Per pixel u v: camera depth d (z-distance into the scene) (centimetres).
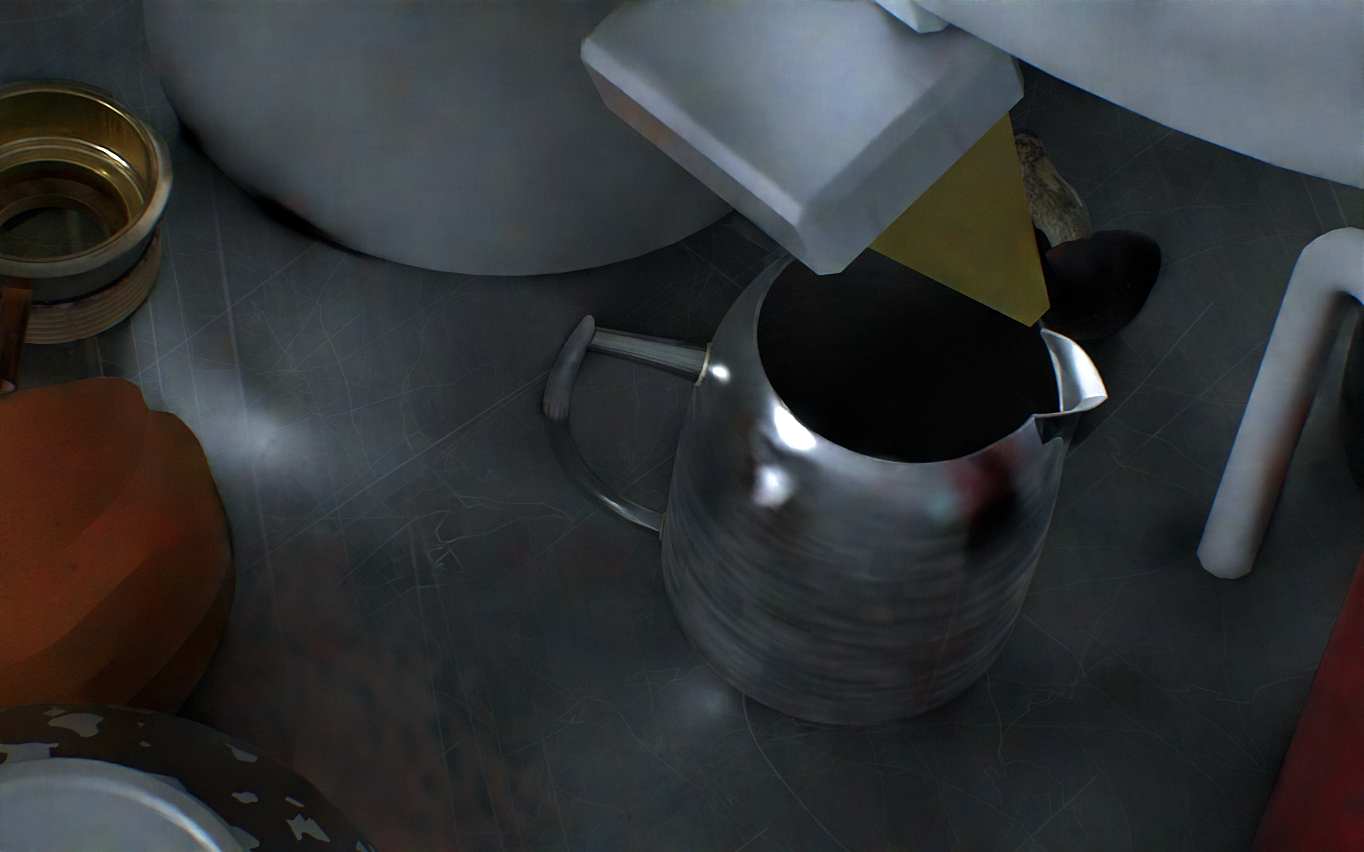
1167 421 74.8
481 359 73.8
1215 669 71.1
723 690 69.6
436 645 69.4
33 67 77.3
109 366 72.6
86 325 72.6
